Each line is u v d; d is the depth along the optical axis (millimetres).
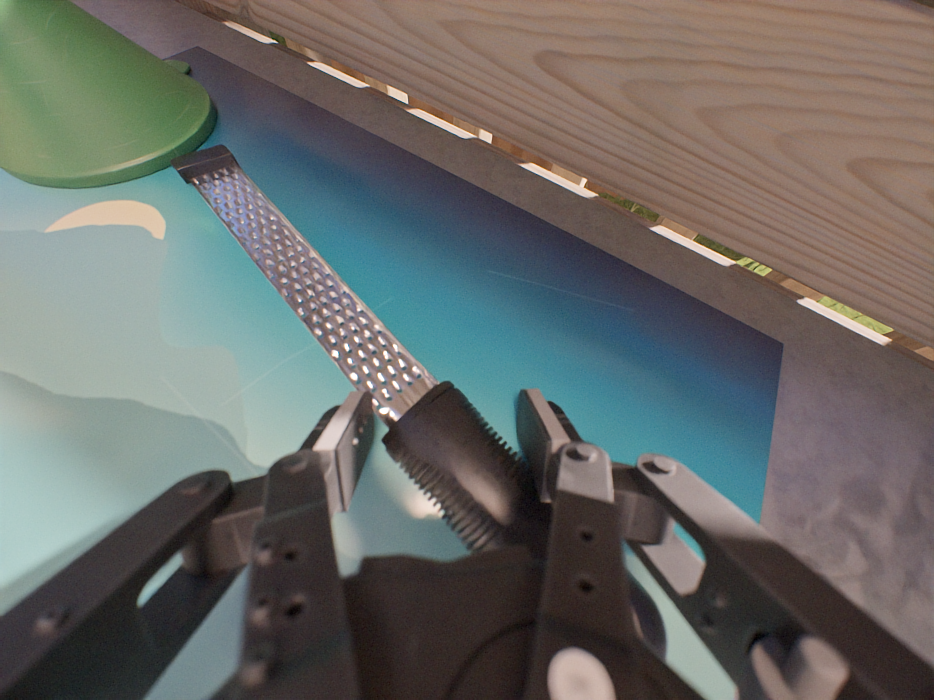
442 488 103
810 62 130
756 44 134
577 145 205
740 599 56
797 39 127
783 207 172
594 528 56
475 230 184
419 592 50
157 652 55
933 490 146
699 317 173
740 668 56
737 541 60
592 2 151
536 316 162
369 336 140
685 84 156
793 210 171
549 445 91
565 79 181
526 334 157
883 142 136
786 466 143
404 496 120
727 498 132
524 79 192
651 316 170
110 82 158
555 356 153
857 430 155
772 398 155
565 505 61
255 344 139
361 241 171
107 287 144
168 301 144
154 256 153
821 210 164
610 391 148
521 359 150
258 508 69
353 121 220
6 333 130
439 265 170
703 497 70
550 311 164
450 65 208
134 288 145
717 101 154
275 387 132
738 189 177
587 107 185
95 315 137
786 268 194
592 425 140
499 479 101
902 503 141
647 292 177
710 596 60
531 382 146
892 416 161
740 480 136
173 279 149
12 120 148
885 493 142
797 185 162
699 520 64
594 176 214
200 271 153
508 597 50
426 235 178
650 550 79
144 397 125
